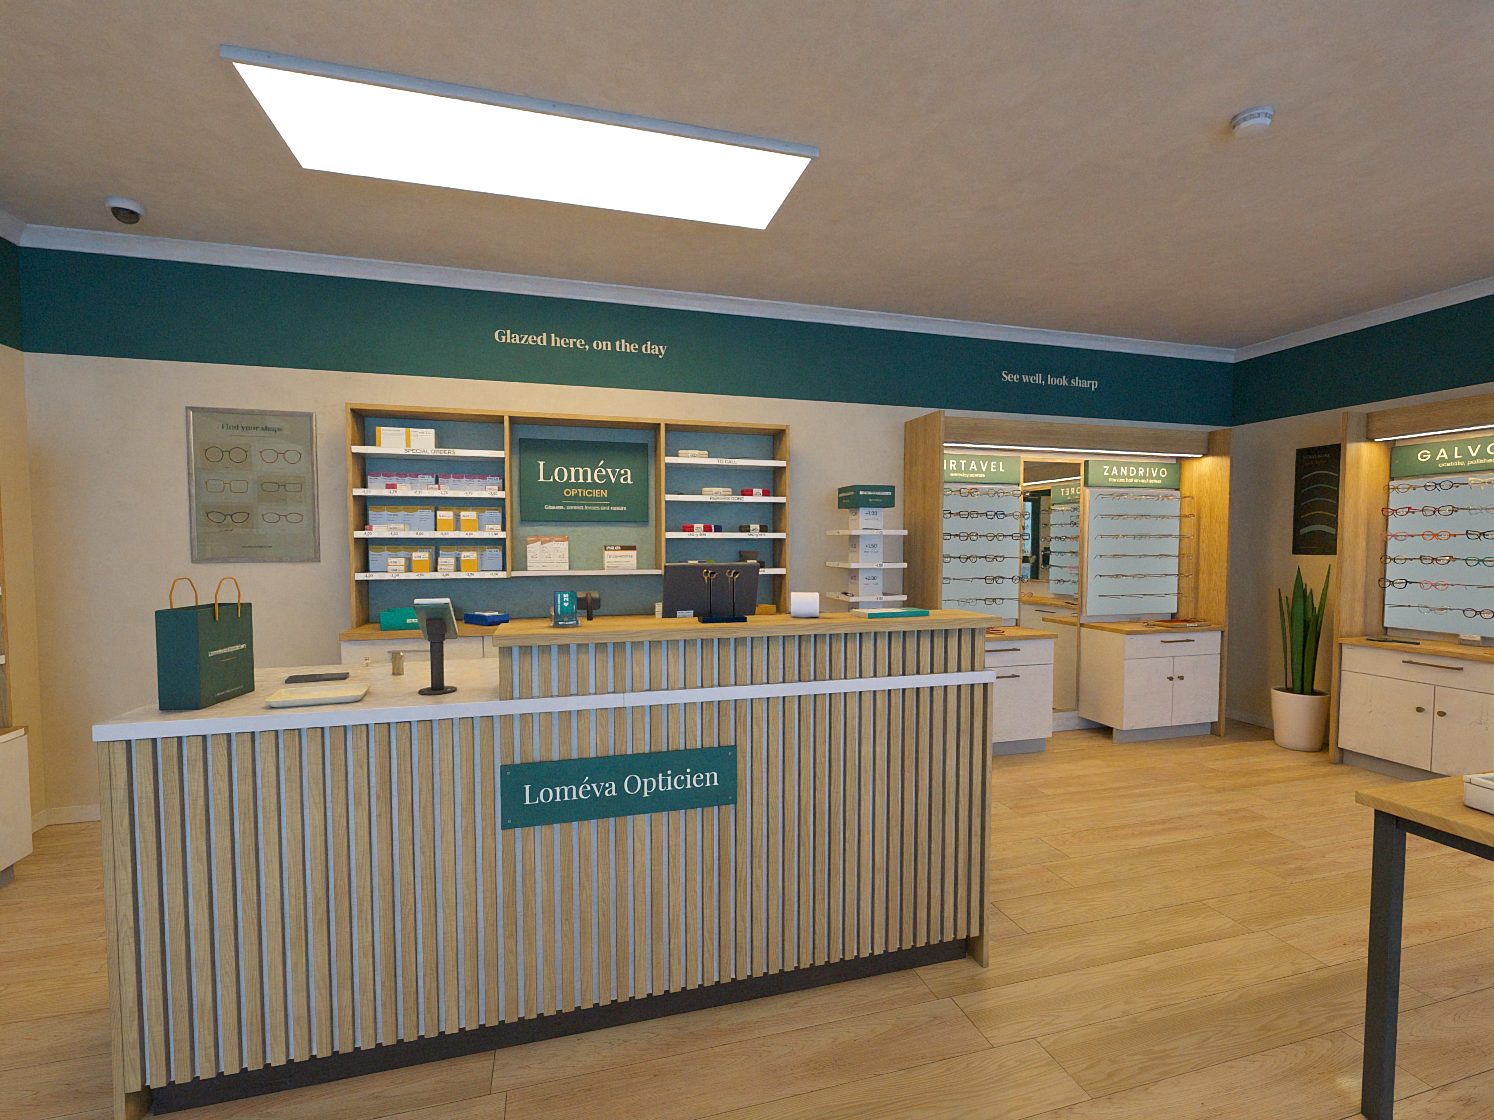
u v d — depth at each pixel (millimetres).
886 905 1969
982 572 4344
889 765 1940
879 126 2248
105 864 1426
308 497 3329
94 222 2916
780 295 3785
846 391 4097
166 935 1482
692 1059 1691
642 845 1745
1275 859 2757
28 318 3000
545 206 2782
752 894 1839
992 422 4086
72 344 3047
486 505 3545
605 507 3685
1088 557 4569
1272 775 3754
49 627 3070
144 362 3124
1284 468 4590
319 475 3341
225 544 3241
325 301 3315
